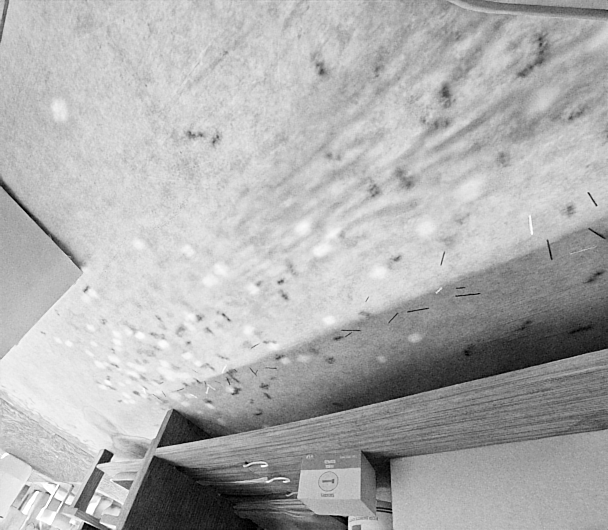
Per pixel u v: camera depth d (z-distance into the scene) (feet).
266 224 1.623
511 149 1.046
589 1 0.551
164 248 1.941
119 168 1.616
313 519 2.683
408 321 1.775
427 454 1.706
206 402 3.195
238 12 1.009
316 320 1.999
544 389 1.125
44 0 1.122
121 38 1.163
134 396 3.600
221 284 2.023
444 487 1.525
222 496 3.442
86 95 1.371
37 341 3.368
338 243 1.572
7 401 5.504
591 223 1.115
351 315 1.881
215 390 2.977
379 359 2.068
